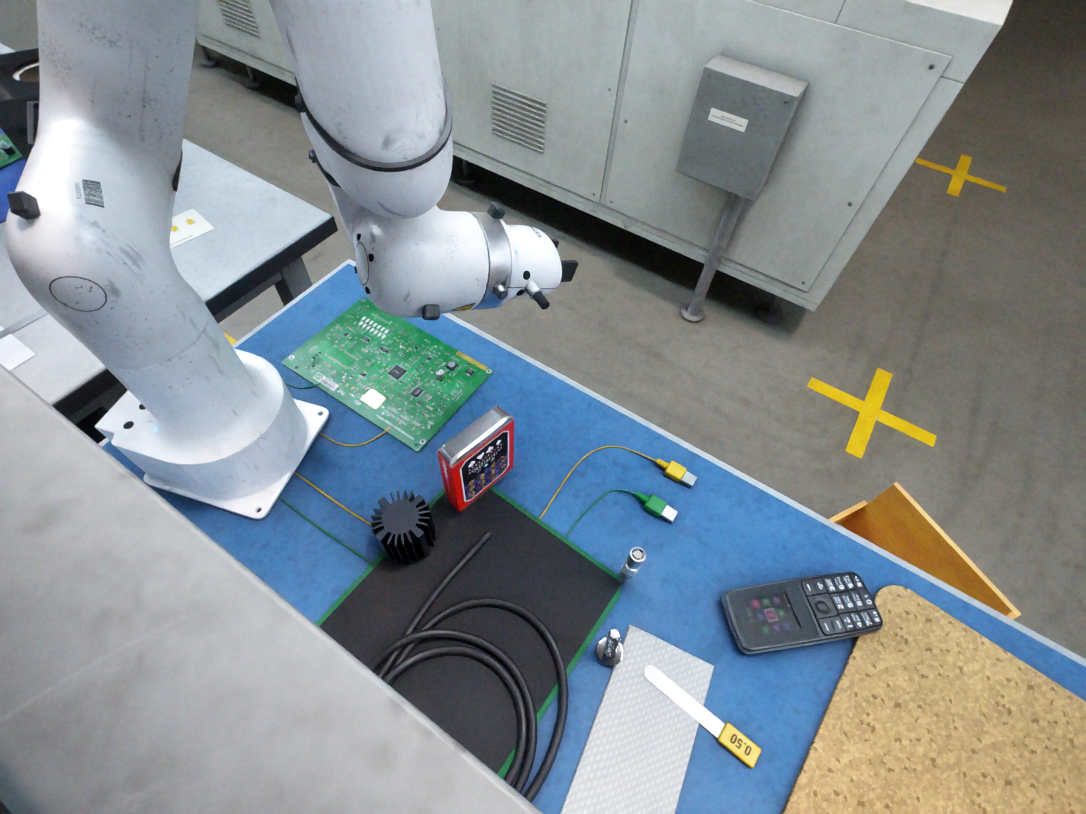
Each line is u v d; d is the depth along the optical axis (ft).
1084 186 8.262
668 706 1.402
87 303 1.065
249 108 8.549
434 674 1.421
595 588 1.565
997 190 8.104
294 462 1.723
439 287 1.302
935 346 6.241
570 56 5.227
